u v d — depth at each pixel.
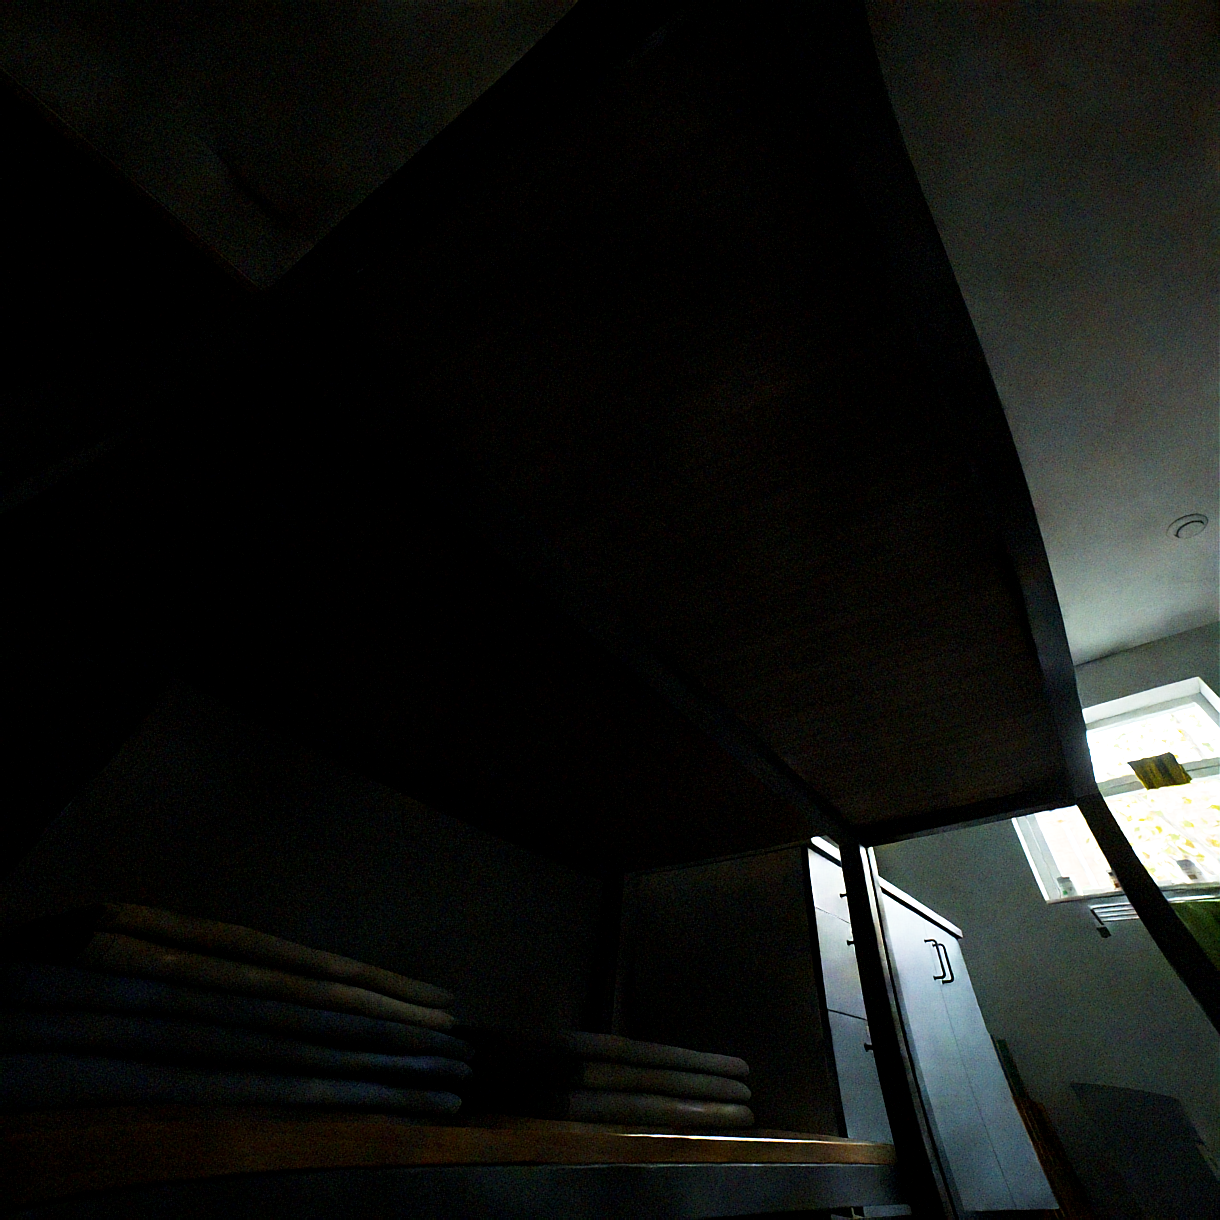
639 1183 0.466
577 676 0.935
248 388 0.605
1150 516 2.554
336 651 0.938
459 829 1.336
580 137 0.302
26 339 0.573
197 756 0.971
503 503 0.481
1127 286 1.873
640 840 1.411
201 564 0.405
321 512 0.728
